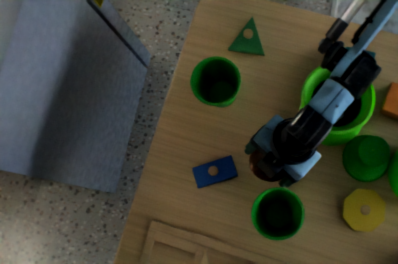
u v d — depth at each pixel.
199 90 0.998
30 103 1.107
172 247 1.025
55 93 1.208
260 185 1.027
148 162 1.062
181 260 1.019
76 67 1.285
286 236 0.906
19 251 1.803
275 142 0.849
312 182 1.016
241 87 1.061
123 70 1.602
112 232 1.772
